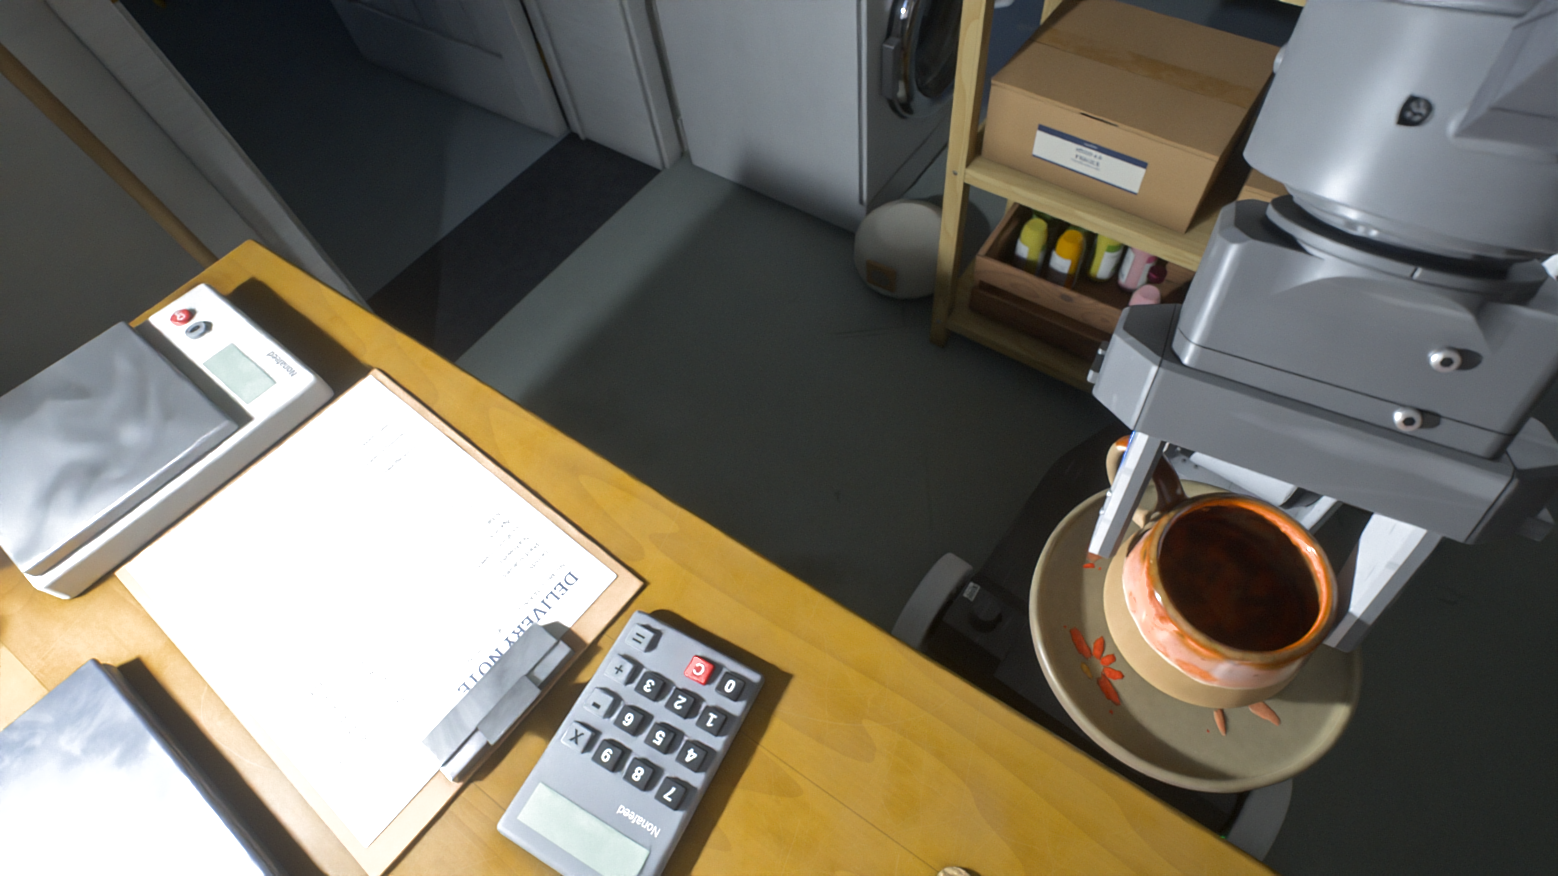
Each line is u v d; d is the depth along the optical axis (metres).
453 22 2.106
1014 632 1.209
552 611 0.542
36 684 0.537
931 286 1.779
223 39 2.613
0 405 0.615
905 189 2.028
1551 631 1.380
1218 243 0.217
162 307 0.722
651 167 2.159
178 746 0.501
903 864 0.453
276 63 2.525
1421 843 1.219
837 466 1.626
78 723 0.500
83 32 1.029
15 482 0.575
